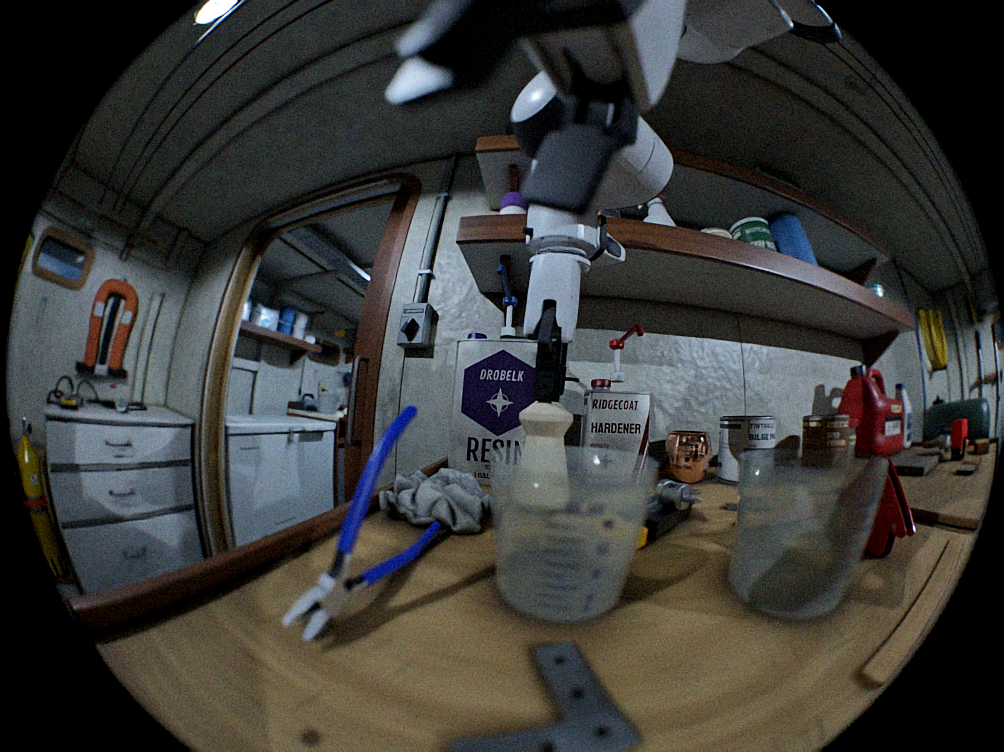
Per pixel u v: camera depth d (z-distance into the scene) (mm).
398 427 147
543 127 140
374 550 159
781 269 325
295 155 572
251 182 621
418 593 119
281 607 75
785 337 500
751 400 495
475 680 63
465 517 213
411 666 65
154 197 406
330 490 1567
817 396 461
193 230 750
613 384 545
